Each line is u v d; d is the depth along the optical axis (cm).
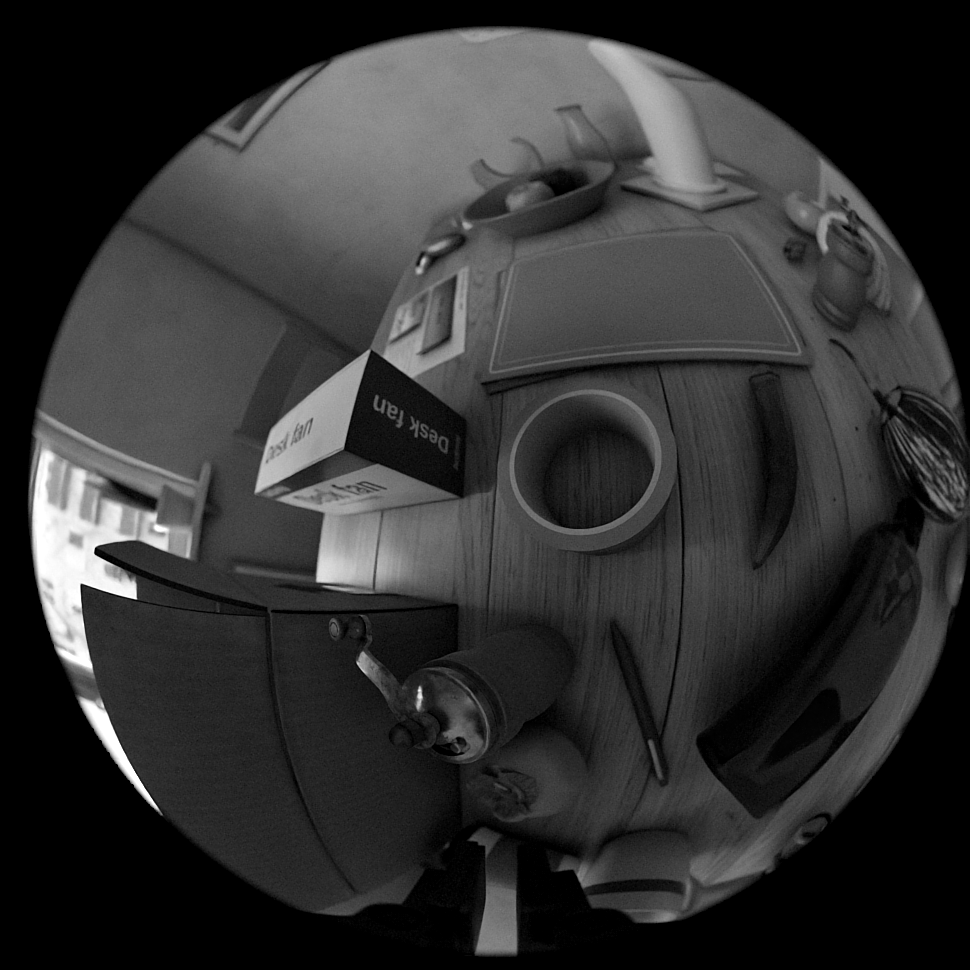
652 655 14.1
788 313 12.9
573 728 14.7
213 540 59.6
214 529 60.4
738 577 12.9
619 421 17.2
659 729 12.1
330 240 54.8
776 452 11.7
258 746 6.0
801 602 10.0
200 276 41.0
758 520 13.0
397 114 18.6
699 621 13.4
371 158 30.8
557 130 25.5
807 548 10.6
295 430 19.6
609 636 15.8
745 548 13.0
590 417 18.2
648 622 14.9
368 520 29.4
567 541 14.0
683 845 5.2
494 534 21.6
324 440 15.8
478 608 20.6
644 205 23.1
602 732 13.8
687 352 16.7
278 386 55.9
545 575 18.9
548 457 20.6
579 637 16.7
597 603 16.8
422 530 25.2
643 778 11.0
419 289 40.7
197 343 49.6
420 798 12.3
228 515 65.4
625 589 16.2
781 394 11.7
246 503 71.7
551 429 18.6
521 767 10.7
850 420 9.5
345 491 21.9
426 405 21.0
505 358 24.7
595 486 18.9
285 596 13.3
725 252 15.8
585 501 18.9
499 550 21.1
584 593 17.4
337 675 11.3
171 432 46.4
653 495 12.5
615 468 18.5
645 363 19.1
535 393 23.2
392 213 50.2
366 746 11.0
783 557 11.5
